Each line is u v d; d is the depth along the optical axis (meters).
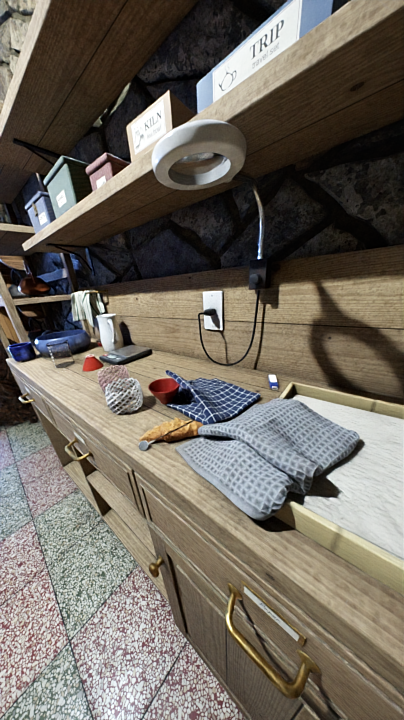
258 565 0.217
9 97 0.593
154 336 0.878
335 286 0.429
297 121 0.300
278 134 0.324
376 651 0.155
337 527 0.194
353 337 0.441
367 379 0.452
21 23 0.759
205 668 0.628
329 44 0.210
